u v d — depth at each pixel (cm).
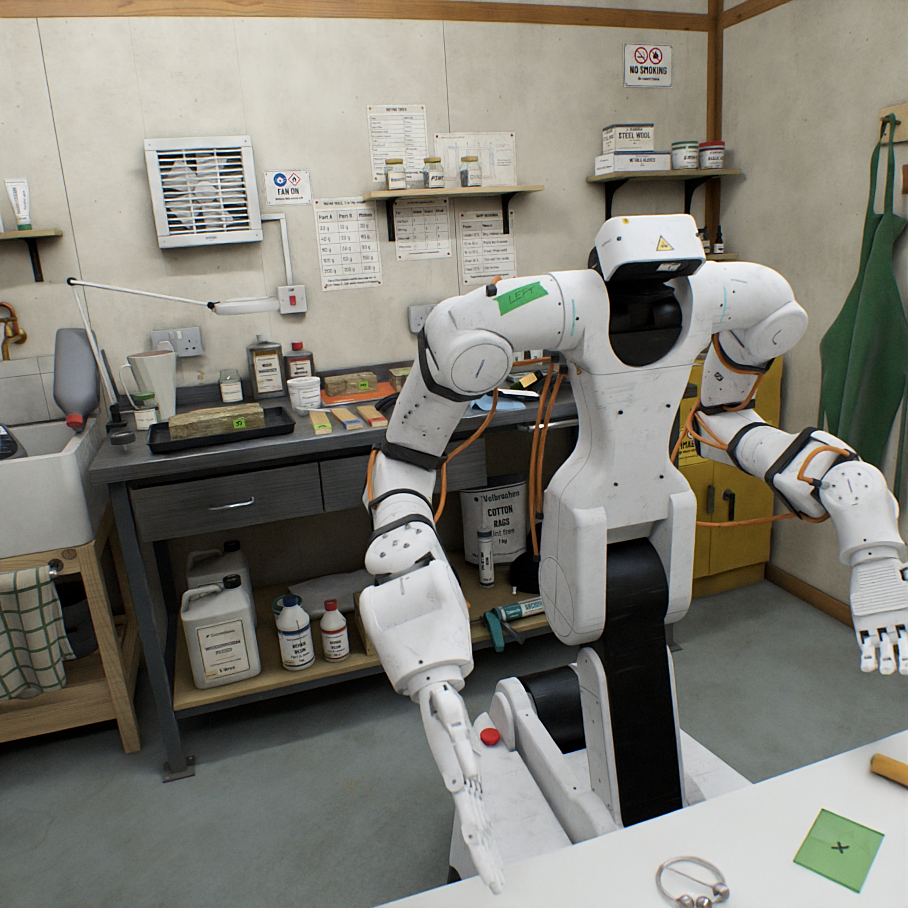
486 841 60.2
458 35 233.0
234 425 185.2
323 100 225.3
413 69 231.3
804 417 250.8
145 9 203.2
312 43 220.0
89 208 212.2
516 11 236.4
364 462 187.5
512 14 236.3
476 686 225.9
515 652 243.4
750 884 66.2
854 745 186.9
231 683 197.3
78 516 184.2
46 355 218.5
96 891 157.1
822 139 224.5
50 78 200.4
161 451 174.4
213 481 176.4
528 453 280.3
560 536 107.6
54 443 218.3
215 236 217.7
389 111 232.2
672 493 105.3
